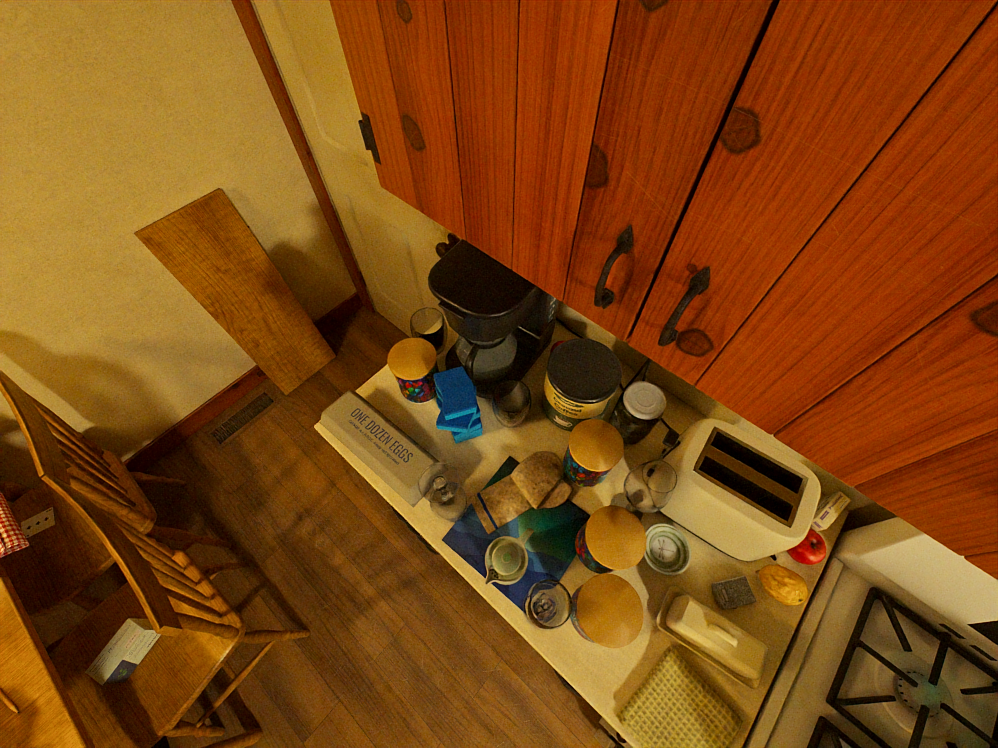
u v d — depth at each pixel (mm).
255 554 1712
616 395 1042
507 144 453
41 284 1256
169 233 1407
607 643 670
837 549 864
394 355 942
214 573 1483
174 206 1400
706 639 737
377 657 1537
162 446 1881
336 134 1376
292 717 1451
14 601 963
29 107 1045
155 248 1398
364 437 907
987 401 308
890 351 333
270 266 1709
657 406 864
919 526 423
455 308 773
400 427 1000
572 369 888
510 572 764
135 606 1223
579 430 852
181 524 1770
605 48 324
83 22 1033
